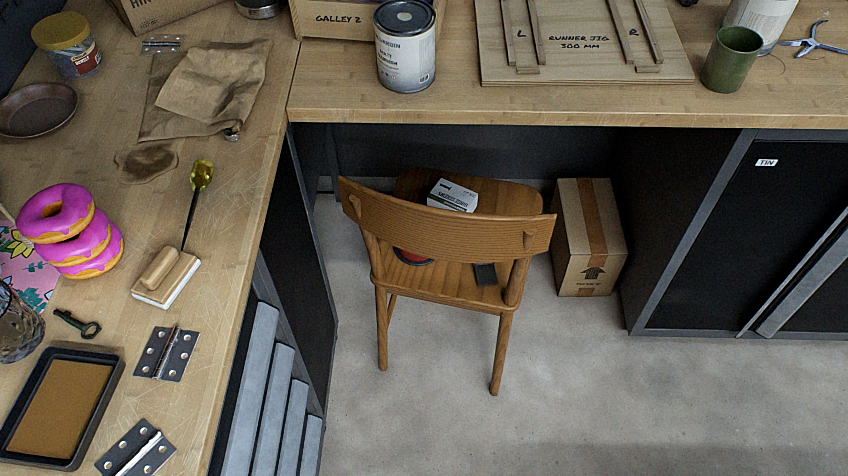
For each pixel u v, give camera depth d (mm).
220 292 907
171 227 980
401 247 1256
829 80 1175
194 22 1304
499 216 1131
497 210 1628
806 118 1125
